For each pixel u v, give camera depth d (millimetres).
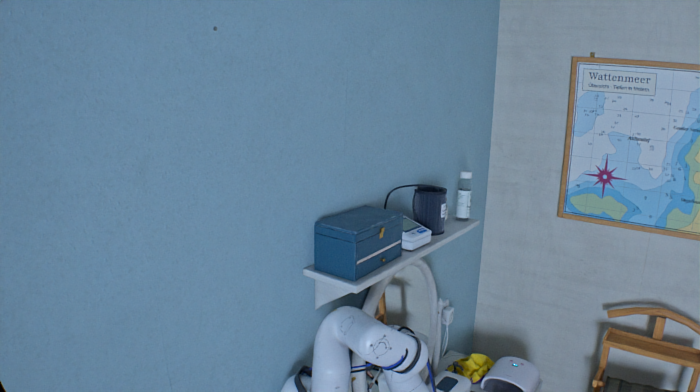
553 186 1919
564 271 1934
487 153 2022
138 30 642
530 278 2017
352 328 927
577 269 1904
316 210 1085
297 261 1047
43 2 498
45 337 547
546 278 1979
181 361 782
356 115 1173
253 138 889
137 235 688
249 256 915
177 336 772
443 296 1810
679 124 1623
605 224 1803
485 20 1823
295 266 1042
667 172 1666
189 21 722
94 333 624
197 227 795
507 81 1968
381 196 1325
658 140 1670
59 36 531
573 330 1939
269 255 966
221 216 842
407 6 1310
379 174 1301
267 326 980
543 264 1979
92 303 621
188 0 712
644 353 1564
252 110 877
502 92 1985
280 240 990
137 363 697
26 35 486
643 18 1650
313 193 1068
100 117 610
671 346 1604
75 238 592
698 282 1650
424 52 1431
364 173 1237
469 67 1742
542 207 1954
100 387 631
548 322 1995
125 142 653
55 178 556
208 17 754
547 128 1904
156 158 706
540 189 1950
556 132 1886
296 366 1080
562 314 1958
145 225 700
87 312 613
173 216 748
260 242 939
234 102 835
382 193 1328
